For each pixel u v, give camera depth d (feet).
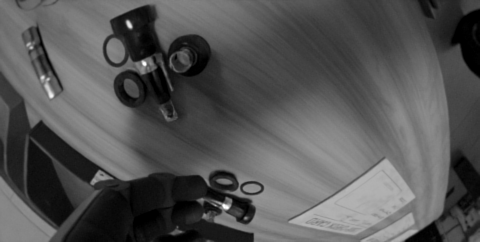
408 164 0.343
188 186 0.257
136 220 0.206
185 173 0.368
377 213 0.493
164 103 0.253
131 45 0.172
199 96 0.260
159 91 0.227
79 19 0.179
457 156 4.716
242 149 0.317
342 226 0.532
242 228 0.534
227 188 0.371
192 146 0.319
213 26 0.202
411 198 0.459
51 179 0.426
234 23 0.200
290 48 0.214
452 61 2.423
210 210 0.402
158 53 0.223
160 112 0.279
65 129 0.323
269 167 0.343
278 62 0.226
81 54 0.215
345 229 0.557
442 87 0.210
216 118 0.282
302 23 0.194
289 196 0.405
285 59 0.223
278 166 0.341
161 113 0.280
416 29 0.166
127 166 0.375
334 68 0.224
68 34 0.191
